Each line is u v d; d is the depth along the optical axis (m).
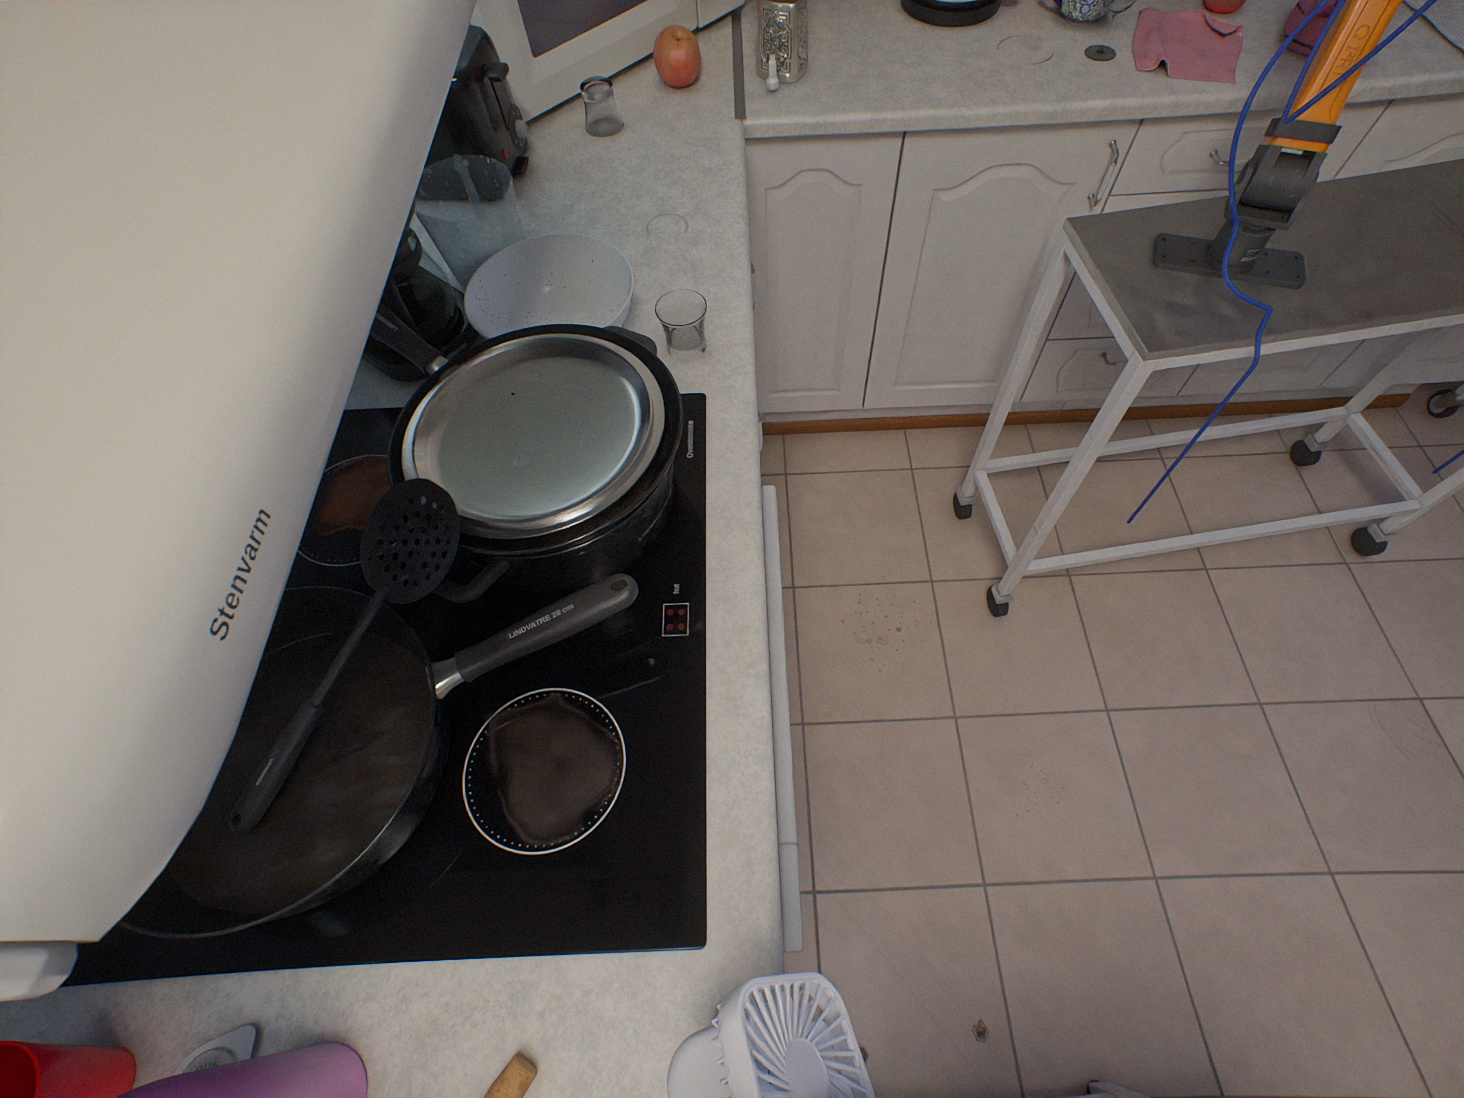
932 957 1.334
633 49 1.178
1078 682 1.592
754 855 0.594
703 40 1.262
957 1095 1.231
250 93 0.235
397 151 0.258
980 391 1.751
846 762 1.517
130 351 0.179
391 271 0.772
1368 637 1.629
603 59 1.149
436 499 0.607
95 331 0.179
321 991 0.553
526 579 0.676
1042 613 1.678
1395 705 1.551
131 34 0.232
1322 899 1.369
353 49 0.257
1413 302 0.993
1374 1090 1.230
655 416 0.667
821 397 1.750
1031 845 1.426
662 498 0.693
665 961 0.557
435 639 0.693
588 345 0.721
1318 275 1.026
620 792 0.618
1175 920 1.356
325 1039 0.538
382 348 0.858
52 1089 0.466
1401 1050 1.256
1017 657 1.625
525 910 0.573
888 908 1.376
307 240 0.212
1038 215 1.335
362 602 0.647
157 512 0.161
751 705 0.658
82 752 0.137
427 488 0.609
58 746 0.136
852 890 1.395
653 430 0.659
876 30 1.264
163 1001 0.554
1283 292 1.011
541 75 1.091
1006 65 1.196
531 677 0.672
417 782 0.561
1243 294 0.969
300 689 0.666
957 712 1.565
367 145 0.243
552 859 0.592
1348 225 1.077
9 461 0.159
